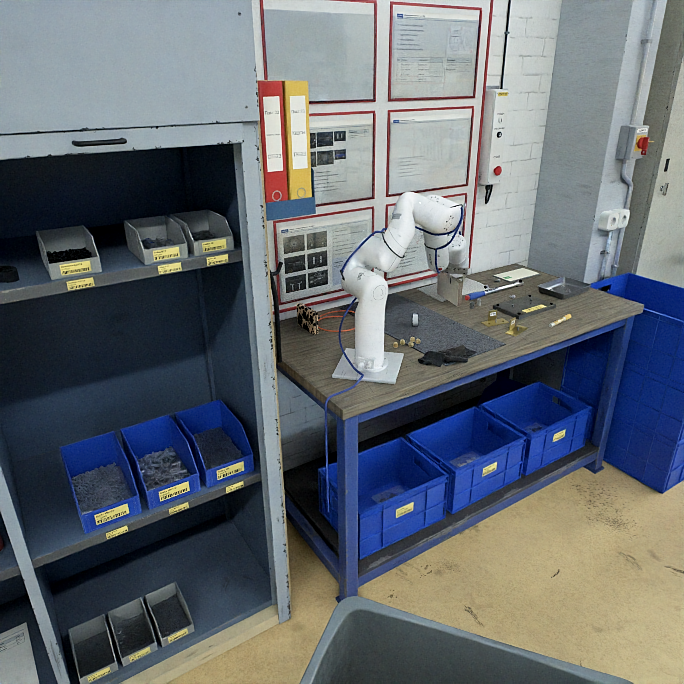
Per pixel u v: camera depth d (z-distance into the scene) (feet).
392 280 8.344
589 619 6.527
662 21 7.967
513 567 7.223
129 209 5.663
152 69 3.716
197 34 3.788
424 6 7.060
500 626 6.454
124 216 5.661
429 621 3.224
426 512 7.076
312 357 6.441
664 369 7.953
